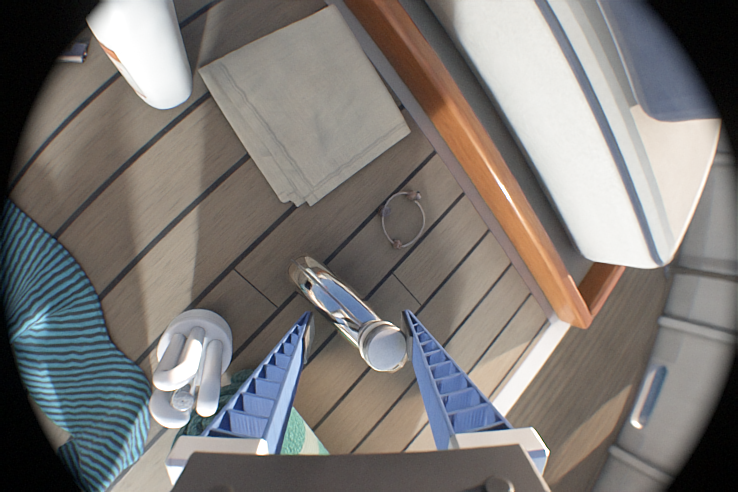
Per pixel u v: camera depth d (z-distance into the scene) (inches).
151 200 8.71
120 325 8.72
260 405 4.55
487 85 11.60
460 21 10.18
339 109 10.34
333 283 7.36
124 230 8.51
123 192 8.39
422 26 11.29
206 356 6.65
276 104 9.57
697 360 59.24
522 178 14.00
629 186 10.39
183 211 9.08
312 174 10.26
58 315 7.88
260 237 10.03
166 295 9.15
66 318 8.01
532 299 15.15
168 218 8.94
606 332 58.78
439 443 4.35
